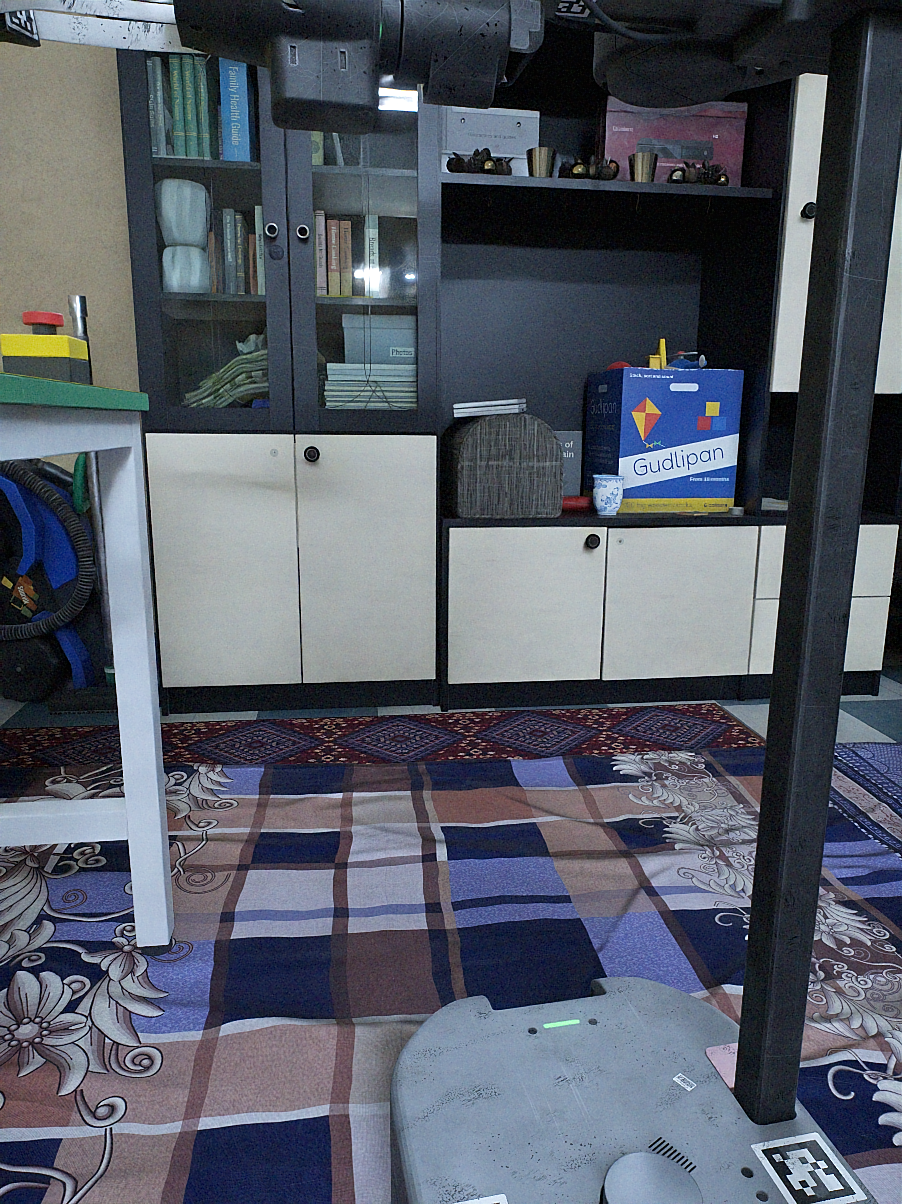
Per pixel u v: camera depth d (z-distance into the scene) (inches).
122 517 39.46
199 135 73.09
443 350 92.14
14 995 41.26
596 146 84.35
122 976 42.72
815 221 22.01
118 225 86.02
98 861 53.79
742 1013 26.99
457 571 79.24
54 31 16.83
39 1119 33.99
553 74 82.12
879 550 84.61
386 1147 32.82
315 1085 35.83
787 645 23.89
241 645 79.69
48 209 84.87
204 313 83.11
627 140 81.50
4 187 83.94
